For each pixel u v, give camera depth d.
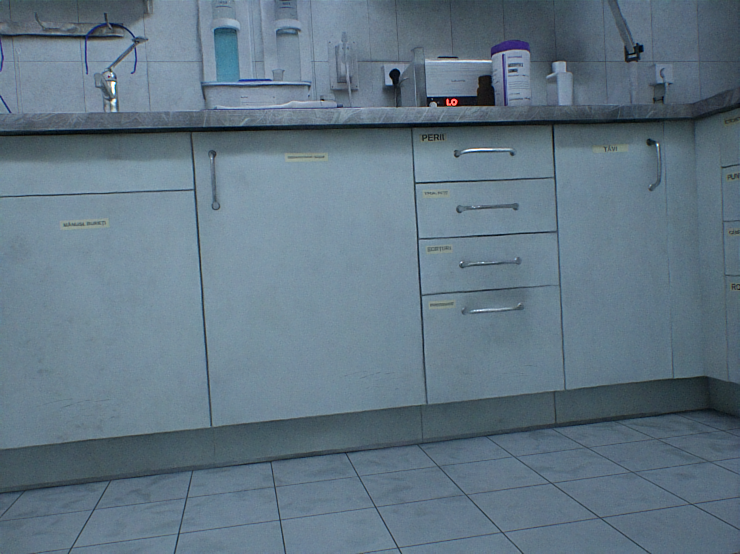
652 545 1.136
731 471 1.465
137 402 1.603
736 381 1.786
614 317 1.849
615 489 1.399
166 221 1.604
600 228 1.832
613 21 2.465
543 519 1.269
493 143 1.763
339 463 1.681
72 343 1.570
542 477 1.496
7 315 1.540
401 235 1.720
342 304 1.695
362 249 1.701
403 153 1.715
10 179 1.532
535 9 2.402
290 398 1.676
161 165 1.597
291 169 1.659
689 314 1.895
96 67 2.113
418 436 1.814
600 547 1.140
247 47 2.189
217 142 1.622
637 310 1.862
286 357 1.671
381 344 1.719
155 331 1.606
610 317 1.846
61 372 1.567
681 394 1.976
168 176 1.601
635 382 1.940
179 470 1.689
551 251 1.805
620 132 1.835
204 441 1.701
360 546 1.198
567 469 1.539
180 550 1.226
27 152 1.538
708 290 1.870
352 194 1.692
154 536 1.296
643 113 1.808
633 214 1.851
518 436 1.826
